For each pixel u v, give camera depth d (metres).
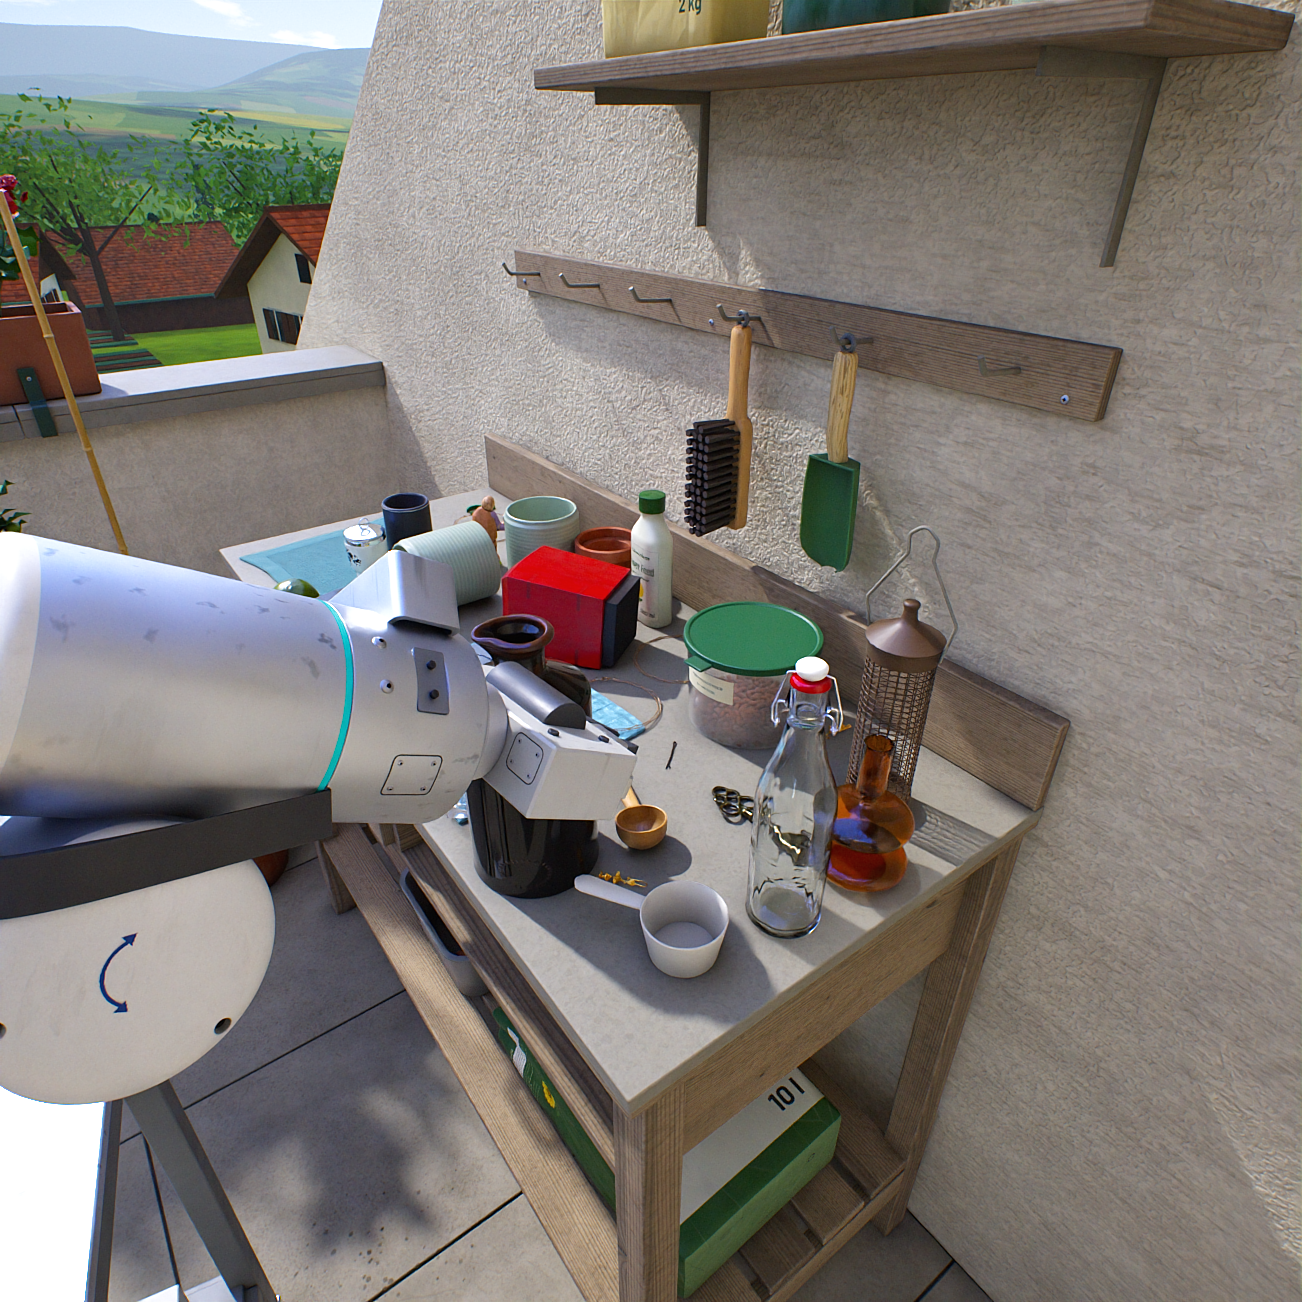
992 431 0.822
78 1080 0.284
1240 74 0.588
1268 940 0.758
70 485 1.826
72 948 0.277
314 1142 1.451
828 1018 0.871
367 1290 1.263
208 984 0.311
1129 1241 1.002
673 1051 0.643
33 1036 0.272
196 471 1.963
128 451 1.864
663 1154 0.707
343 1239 1.322
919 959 0.961
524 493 1.593
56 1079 0.279
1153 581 0.742
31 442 1.753
